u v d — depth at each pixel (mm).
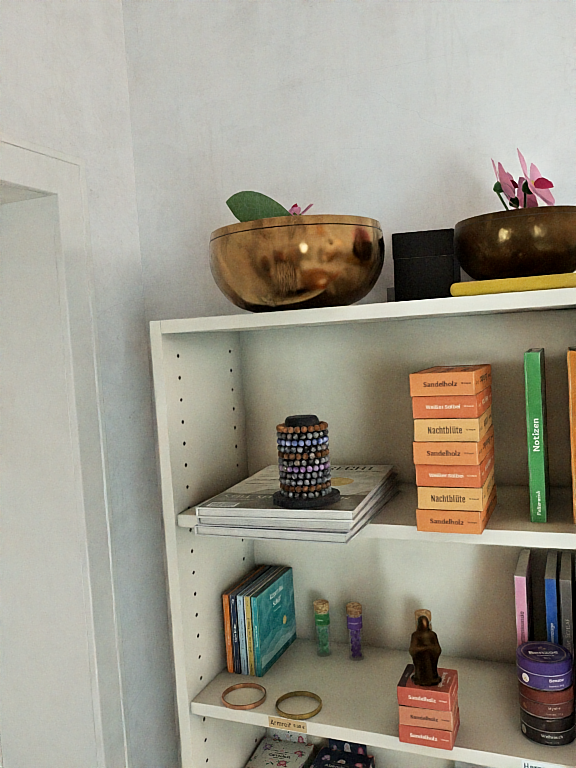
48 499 1099
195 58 1190
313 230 824
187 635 991
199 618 1023
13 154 963
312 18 1104
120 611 1174
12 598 1146
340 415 1120
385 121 1072
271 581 1108
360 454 1112
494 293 786
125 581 1190
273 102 1141
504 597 1042
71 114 1101
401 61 1056
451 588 1072
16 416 1111
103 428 1119
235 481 1146
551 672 829
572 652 893
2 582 1152
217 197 1195
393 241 963
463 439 791
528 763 812
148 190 1247
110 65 1200
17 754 1170
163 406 961
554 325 984
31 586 1128
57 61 1074
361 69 1080
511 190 839
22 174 977
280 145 1142
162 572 1296
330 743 1157
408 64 1052
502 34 997
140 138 1245
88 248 1099
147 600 1248
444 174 1044
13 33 990
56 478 1089
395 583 1107
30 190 1010
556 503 906
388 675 1031
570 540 775
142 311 1264
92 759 1107
